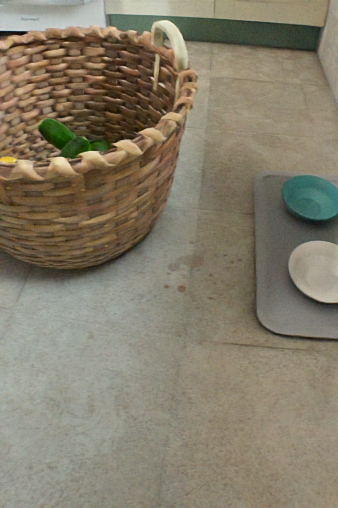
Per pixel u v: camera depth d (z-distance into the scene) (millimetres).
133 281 755
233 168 1000
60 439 532
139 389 592
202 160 1028
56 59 939
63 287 747
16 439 531
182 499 469
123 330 675
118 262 791
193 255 798
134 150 559
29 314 701
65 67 951
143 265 784
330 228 828
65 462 508
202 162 1022
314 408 550
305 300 698
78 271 776
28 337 665
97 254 706
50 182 557
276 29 1504
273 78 1352
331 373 591
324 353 619
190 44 1577
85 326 682
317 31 1475
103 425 549
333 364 602
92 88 977
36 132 1003
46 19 1573
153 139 575
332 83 1269
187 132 1123
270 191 926
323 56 1394
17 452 517
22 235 651
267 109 1203
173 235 841
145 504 466
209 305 708
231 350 637
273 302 700
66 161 533
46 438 533
